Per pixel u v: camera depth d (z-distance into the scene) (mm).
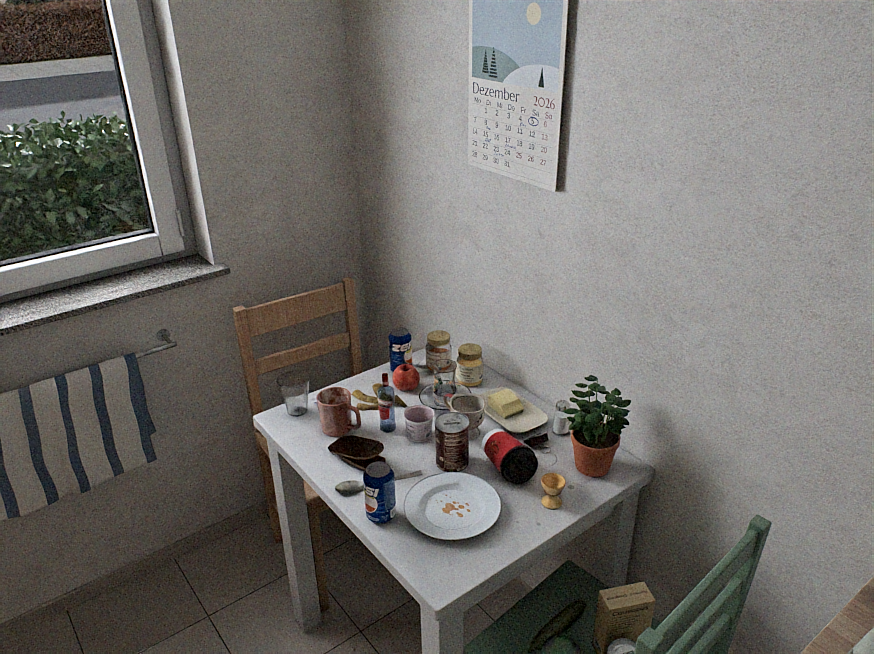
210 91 1884
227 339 2189
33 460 1861
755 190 1211
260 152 2033
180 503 2304
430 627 1345
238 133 1973
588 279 1586
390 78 1955
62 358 1902
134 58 1832
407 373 1846
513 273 1786
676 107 1283
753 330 1294
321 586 2109
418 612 2152
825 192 1120
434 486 1522
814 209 1141
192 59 1827
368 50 1998
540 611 1602
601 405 1465
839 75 1053
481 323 1959
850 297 1138
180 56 1806
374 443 1610
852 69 1037
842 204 1105
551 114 1507
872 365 1142
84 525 2122
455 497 1504
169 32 1796
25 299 1884
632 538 1728
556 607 1611
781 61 1113
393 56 1914
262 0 1881
